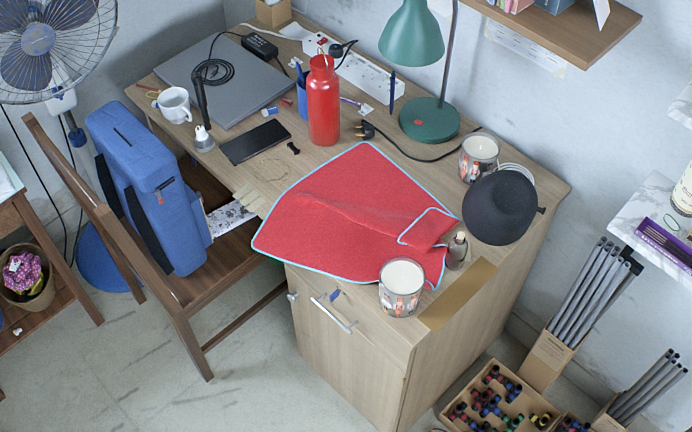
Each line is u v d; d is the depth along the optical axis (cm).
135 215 136.6
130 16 183.6
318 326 152.5
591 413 177.8
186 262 151.6
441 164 139.1
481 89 142.1
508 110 139.5
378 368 138.0
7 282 171.4
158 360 189.1
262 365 188.8
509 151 141.7
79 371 185.8
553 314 172.4
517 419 172.3
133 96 153.7
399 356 123.9
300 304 152.8
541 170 138.2
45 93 149.3
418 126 143.2
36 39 124.8
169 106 148.0
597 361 168.7
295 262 123.0
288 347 192.7
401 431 169.2
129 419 176.8
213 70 155.0
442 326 123.9
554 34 93.5
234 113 146.0
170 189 131.4
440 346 134.8
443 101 144.8
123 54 190.8
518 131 141.1
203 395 182.4
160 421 176.8
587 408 178.8
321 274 129.2
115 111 135.8
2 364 185.8
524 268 154.4
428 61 116.5
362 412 171.2
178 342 193.2
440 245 123.9
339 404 181.3
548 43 92.7
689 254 103.5
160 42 199.4
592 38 93.3
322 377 180.3
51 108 153.6
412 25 112.4
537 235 141.5
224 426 176.5
